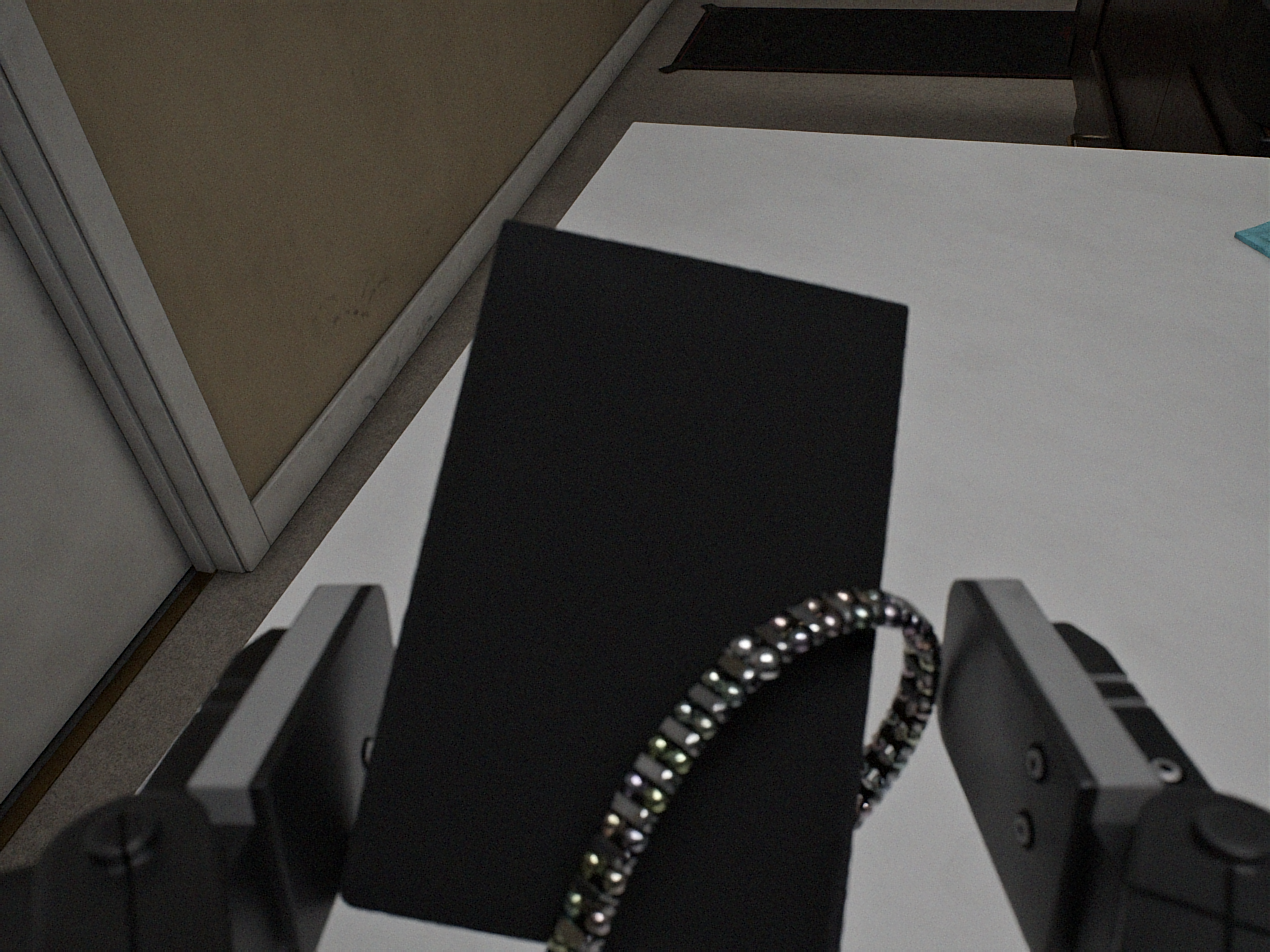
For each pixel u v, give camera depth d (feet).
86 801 4.084
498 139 7.433
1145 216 2.171
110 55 3.782
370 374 5.924
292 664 0.317
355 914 1.105
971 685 0.347
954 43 10.068
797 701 0.353
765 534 0.369
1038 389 1.736
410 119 6.096
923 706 0.387
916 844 1.124
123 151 3.904
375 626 0.366
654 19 11.087
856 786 0.348
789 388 0.386
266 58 4.684
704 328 0.389
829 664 0.358
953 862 1.105
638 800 0.339
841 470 0.379
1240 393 1.691
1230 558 1.414
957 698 0.364
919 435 1.663
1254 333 1.819
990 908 1.064
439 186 6.589
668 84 9.767
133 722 4.370
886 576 1.431
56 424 4.086
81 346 4.110
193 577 5.012
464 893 0.325
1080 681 0.299
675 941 0.328
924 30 10.419
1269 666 1.272
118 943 0.213
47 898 0.225
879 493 0.378
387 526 1.579
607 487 0.368
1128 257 2.047
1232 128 2.927
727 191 2.396
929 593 1.401
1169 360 1.774
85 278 3.885
